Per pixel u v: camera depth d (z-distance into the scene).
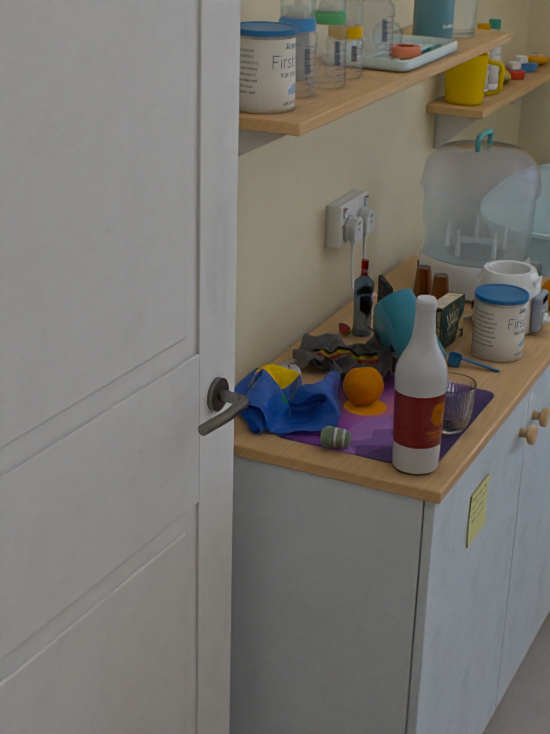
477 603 2.510
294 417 2.316
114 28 1.593
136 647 1.951
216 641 2.189
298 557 2.258
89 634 1.823
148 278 1.777
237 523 2.290
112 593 1.859
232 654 2.394
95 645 1.844
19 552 1.633
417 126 3.133
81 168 1.591
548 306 2.859
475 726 2.706
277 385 2.284
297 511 2.227
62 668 1.778
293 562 2.266
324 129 2.639
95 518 1.776
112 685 1.909
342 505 2.184
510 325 2.557
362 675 2.283
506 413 2.380
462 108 3.125
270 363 2.550
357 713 2.316
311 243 2.688
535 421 2.670
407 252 3.237
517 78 3.486
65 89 1.532
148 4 1.647
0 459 1.569
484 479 2.366
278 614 2.318
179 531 2.007
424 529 2.134
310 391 2.282
